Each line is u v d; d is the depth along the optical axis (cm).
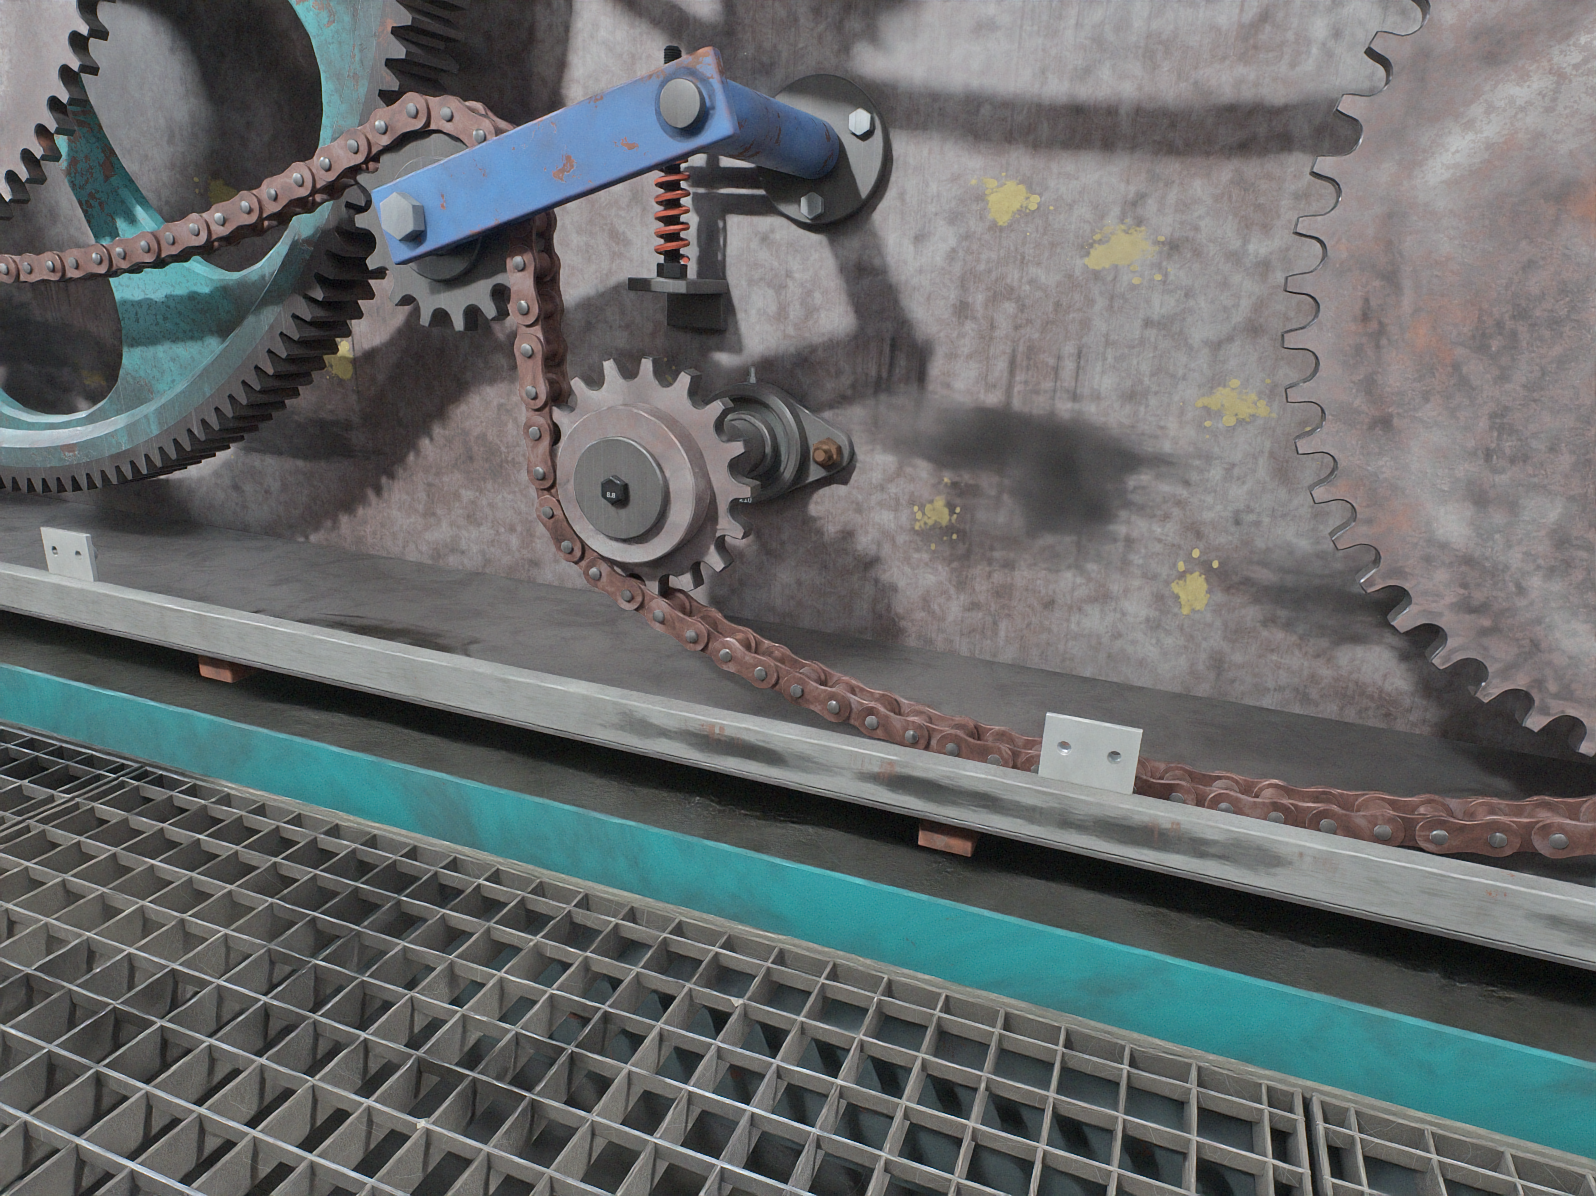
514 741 94.8
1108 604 91.9
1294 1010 58.0
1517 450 58.1
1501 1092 55.2
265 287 96.9
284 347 95.7
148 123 114.5
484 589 110.0
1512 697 82.5
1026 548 93.0
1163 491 87.4
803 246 92.3
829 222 89.4
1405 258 57.4
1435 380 58.5
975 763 68.4
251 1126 98.1
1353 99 56.1
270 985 66.4
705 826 82.2
